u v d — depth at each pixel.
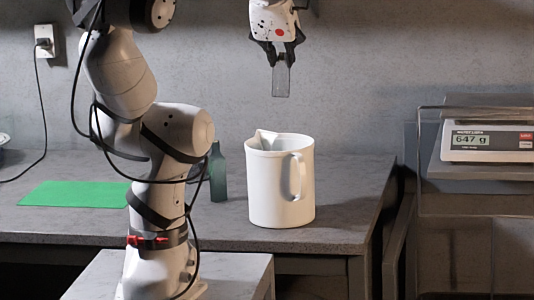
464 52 3.311
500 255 3.440
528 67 3.285
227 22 3.424
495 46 3.289
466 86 3.334
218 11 3.421
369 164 3.313
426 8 3.300
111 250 2.788
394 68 3.362
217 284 2.566
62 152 3.559
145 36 3.483
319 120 3.444
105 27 2.239
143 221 2.478
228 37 3.435
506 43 3.280
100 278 2.623
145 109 2.352
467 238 3.446
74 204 3.080
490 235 3.430
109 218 2.971
